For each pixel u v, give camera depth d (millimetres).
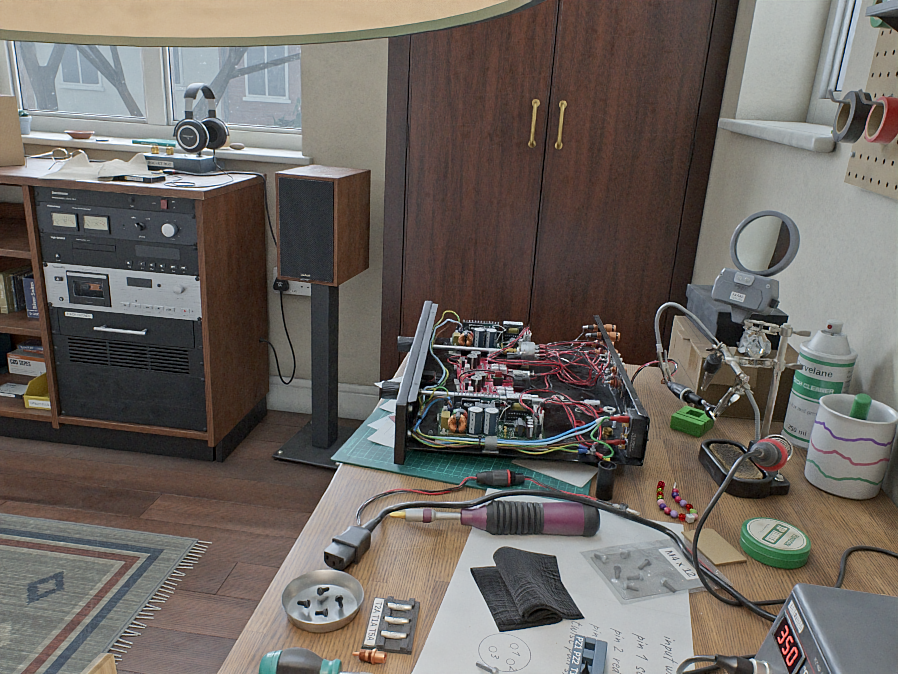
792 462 940
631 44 2003
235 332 2351
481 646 604
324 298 2266
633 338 2248
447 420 892
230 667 570
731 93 1909
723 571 717
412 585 672
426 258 2272
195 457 2361
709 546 749
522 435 892
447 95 2116
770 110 1818
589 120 2078
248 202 2354
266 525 2039
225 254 2224
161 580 1794
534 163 2136
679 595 679
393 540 735
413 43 2089
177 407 2273
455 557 714
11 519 2005
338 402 2690
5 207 2626
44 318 2232
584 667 556
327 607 636
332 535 738
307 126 2416
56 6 185
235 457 2389
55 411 2329
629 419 866
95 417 2330
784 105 1810
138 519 2038
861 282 1012
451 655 592
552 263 2216
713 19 1961
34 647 1576
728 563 727
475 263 2253
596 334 1164
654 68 2012
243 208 2321
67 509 2069
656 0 1962
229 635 1638
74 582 1774
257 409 2603
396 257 2286
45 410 2374
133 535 1960
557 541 748
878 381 933
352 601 645
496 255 2235
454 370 1114
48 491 2151
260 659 579
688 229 2126
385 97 2349
